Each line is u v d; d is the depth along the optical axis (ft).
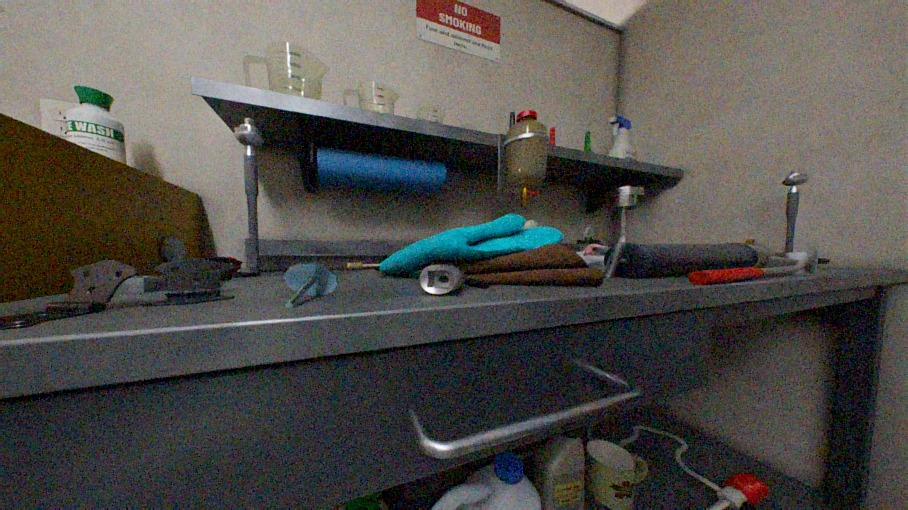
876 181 1.769
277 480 0.443
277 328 0.414
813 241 2.009
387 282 0.936
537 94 2.928
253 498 0.432
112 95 1.725
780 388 2.175
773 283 1.002
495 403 0.595
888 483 1.750
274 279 1.040
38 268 0.879
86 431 0.356
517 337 0.607
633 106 3.211
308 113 1.483
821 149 1.968
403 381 0.514
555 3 2.927
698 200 2.647
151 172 1.814
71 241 0.989
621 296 0.698
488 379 0.585
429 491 1.937
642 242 3.145
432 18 2.452
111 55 1.713
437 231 2.593
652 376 0.797
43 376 0.325
